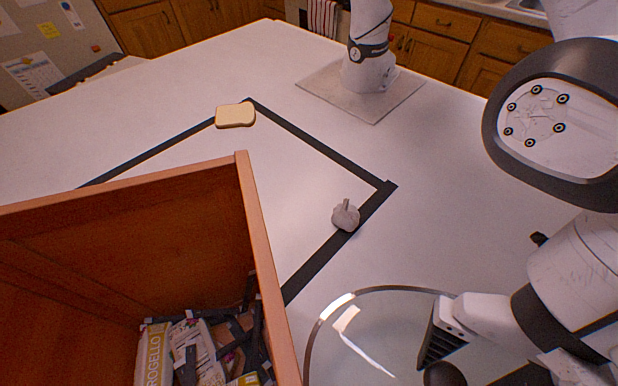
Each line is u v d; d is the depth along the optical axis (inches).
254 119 28.64
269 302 5.86
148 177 8.27
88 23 63.18
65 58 63.58
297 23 88.27
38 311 9.23
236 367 14.49
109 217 8.75
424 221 20.95
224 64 37.23
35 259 8.87
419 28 64.48
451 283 17.88
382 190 22.92
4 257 8.42
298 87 33.40
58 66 63.45
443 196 22.51
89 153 25.94
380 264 18.73
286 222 20.93
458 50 60.62
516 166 6.69
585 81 5.21
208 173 8.63
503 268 18.52
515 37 52.21
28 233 8.08
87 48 65.51
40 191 22.97
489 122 7.24
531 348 8.00
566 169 5.67
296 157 25.52
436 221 20.95
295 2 83.69
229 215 10.37
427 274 18.27
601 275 5.63
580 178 5.48
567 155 5.63
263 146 26.51
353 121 29.01
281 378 5.00
